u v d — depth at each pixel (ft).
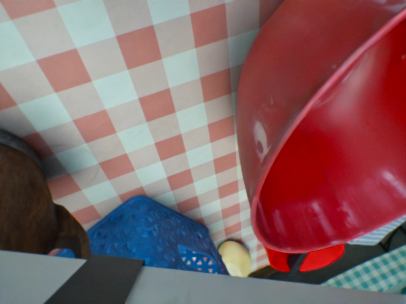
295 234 1.039
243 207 1.708
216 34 0.921
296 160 1.227
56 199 1.160
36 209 0.775
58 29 0.760
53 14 0.734
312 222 1.114
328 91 1.252
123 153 1.119
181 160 1.256
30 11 0.713
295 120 0.531
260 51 0.760
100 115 0.974
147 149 1.147
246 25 0.935
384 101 1.203
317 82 0.524
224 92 1.087
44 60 0.799
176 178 1.325
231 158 1.364
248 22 0.930
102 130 1.016
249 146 0.710
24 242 0.709
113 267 0.170
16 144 0.874
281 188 1.129
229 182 1.489
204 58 0.963
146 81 0.947
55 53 0.797
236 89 1.097
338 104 1.270
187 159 1.265
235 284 0.174
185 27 0.872
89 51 0.824
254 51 0.809
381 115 1.215
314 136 1.276
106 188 1.215
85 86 0.889
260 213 0.932
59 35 0.771
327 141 1.271
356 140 1.250
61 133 0.969
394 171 1.182
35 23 0.734
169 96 1.016
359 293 0.183
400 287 6.380
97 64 0.856
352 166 1.233
